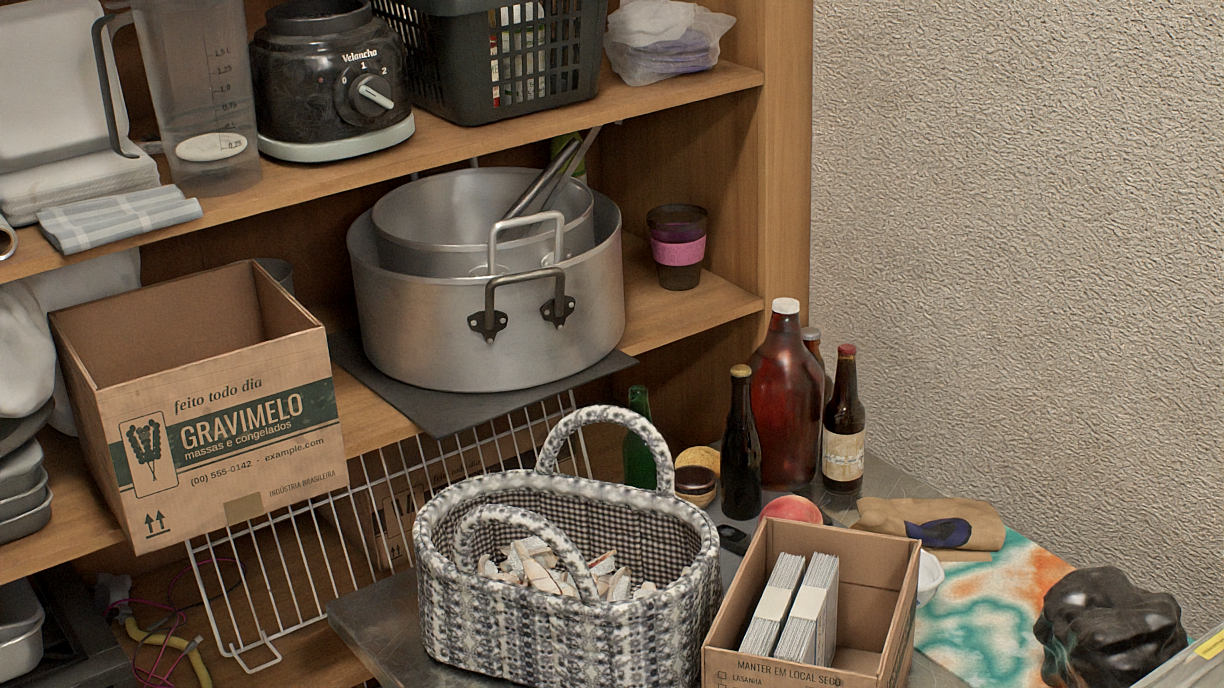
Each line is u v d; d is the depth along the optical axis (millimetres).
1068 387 1888
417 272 1950
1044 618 1624
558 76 1904
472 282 1886
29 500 1671
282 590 2210
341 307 2273
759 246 2206
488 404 1947
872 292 2166
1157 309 1723
